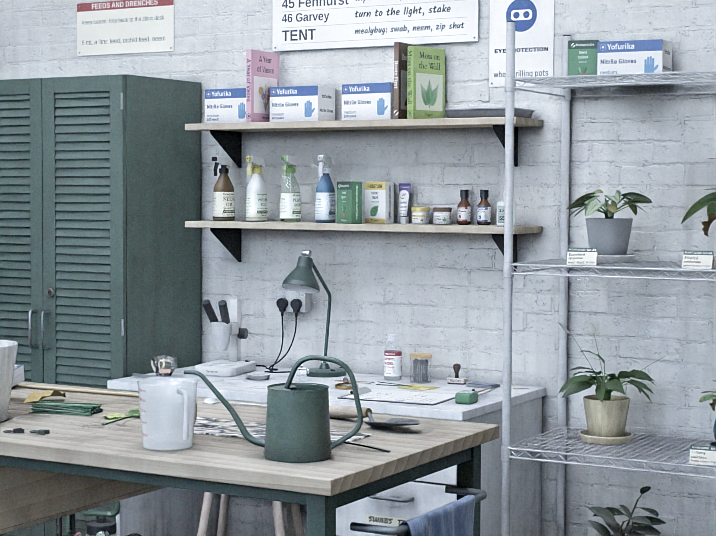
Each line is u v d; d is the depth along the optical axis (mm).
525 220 4767
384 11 4977
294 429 2759
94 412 3338
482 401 4420
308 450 2763
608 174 4621
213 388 2840
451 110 4660
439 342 4940
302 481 2630
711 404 4325
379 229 4784
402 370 5014
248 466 2722
